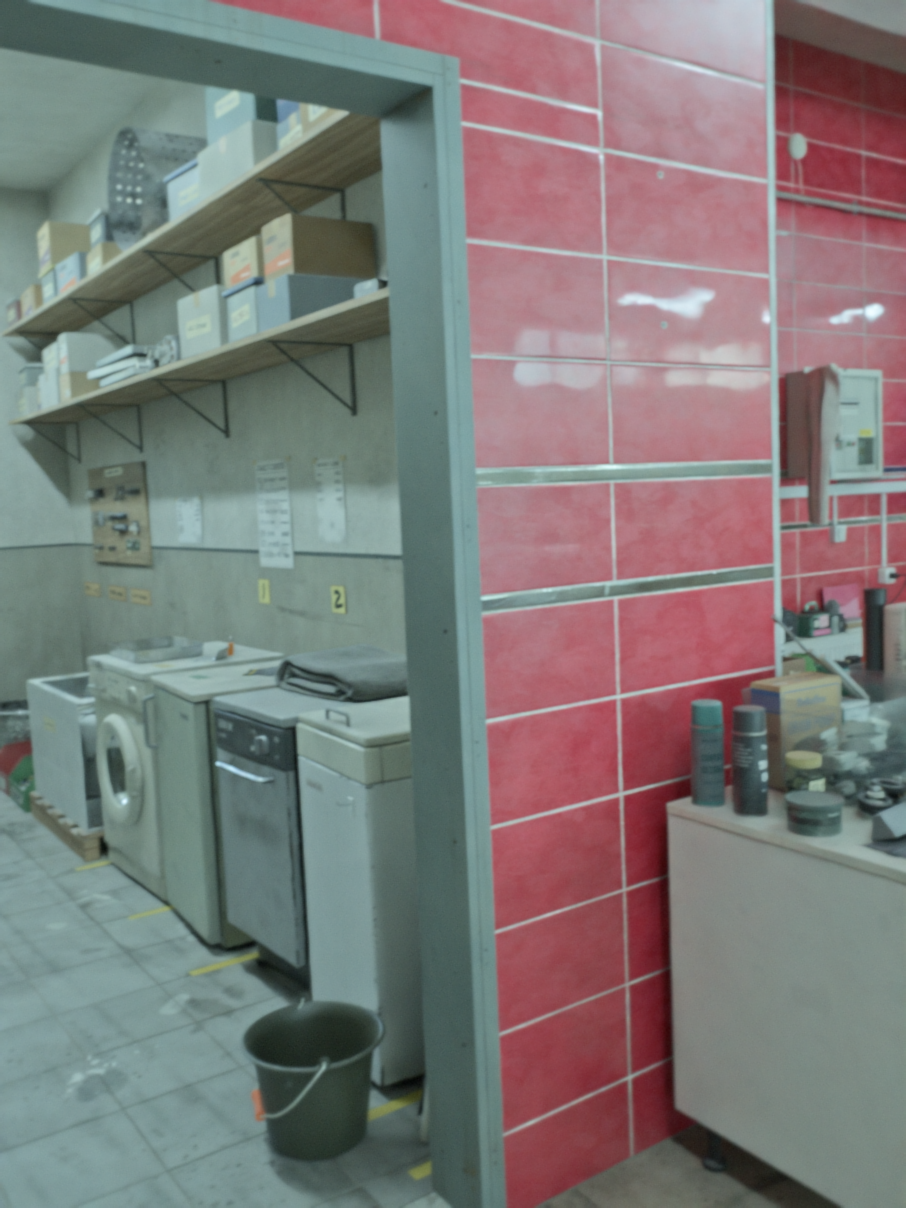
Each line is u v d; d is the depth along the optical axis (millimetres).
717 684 2389
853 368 5002
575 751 2165
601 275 2137
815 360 4846
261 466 4301
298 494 4067
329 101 1941
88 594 6415
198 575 4968
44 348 6430
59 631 6566
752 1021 2091
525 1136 2145
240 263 3579
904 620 2477
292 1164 2347
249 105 3446
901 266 5167
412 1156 2357
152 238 4132
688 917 2207
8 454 6348
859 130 4934
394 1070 2602
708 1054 2195
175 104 4697
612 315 2159
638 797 2271
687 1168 2273
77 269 5112
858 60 4903
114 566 5979
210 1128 2497
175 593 5234
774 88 4599
